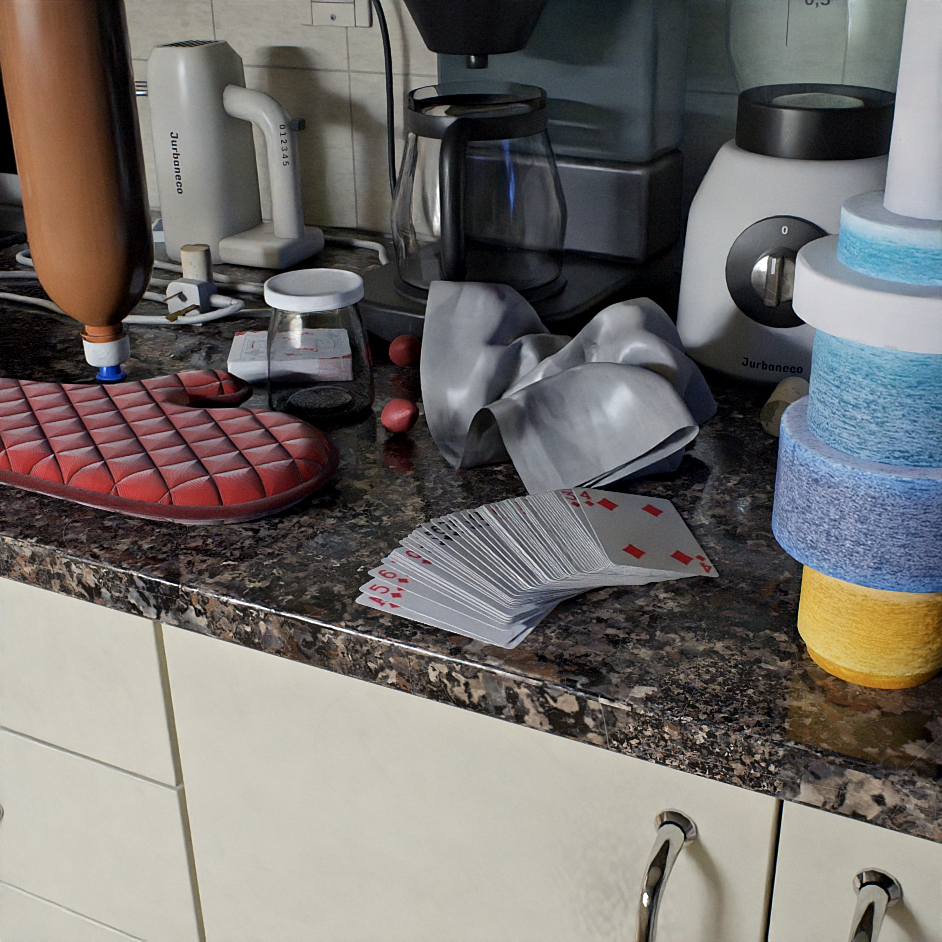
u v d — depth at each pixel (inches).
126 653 29.22
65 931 35.14
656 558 25.35
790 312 32.46
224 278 43.44
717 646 23.05
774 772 20.79
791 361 32.96
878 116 31.79
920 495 19.30
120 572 26.12
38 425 29.97
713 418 32.39
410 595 24.77
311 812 28.49
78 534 27.35
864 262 19.08
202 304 39.31
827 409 20.18
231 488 27.05
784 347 32.89
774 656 22.73
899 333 18.41
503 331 31.58
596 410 28.16
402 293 37.24
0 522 27.91
